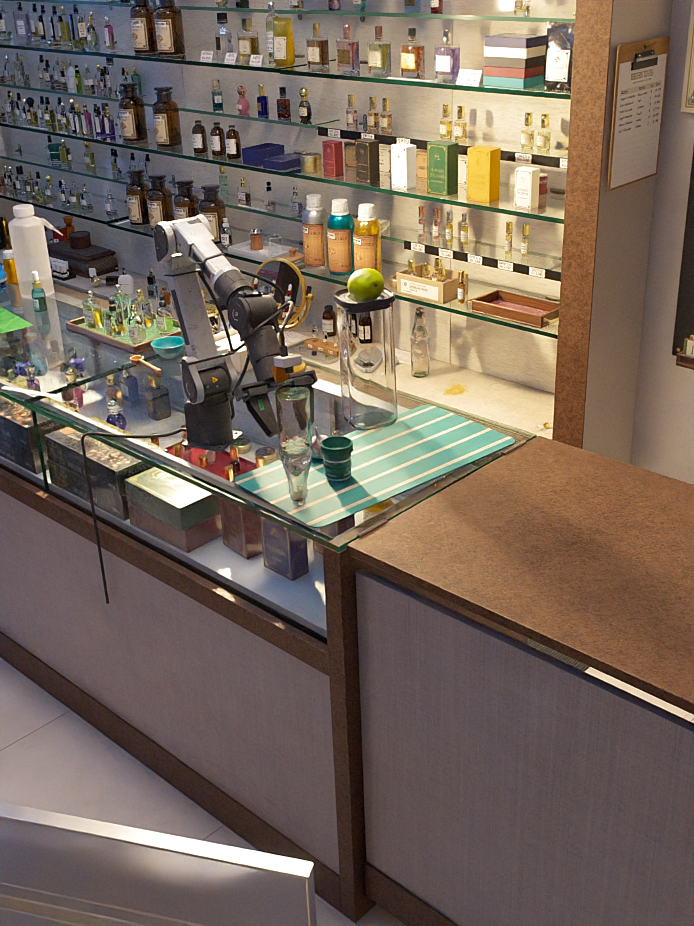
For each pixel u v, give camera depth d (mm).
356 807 2074
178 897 1155
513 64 2693
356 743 2012
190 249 2033
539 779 1708
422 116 3238
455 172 2982
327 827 2151
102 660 2601
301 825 2219
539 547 1784
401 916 2112
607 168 2617
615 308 2838
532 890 1816
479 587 1684
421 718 1862
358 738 2012
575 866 1720
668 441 3044
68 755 2668
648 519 1853
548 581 1693
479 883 1911
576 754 1631
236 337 2621
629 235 2783
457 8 3027
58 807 2512
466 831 1885
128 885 1170
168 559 2244
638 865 1622
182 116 3992
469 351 3427
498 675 1690
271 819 2297
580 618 1602
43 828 1167
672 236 2823
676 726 1479
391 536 1832
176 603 2260
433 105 3196
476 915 1950
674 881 1583
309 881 1100
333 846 2161
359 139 3158
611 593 1657
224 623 2155
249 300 1894
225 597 2110
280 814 2263
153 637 2382
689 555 1746
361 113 3397
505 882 1859
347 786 2041
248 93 3713
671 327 2915
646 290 2928
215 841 2401
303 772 2143
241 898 1129
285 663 2052
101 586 2470
